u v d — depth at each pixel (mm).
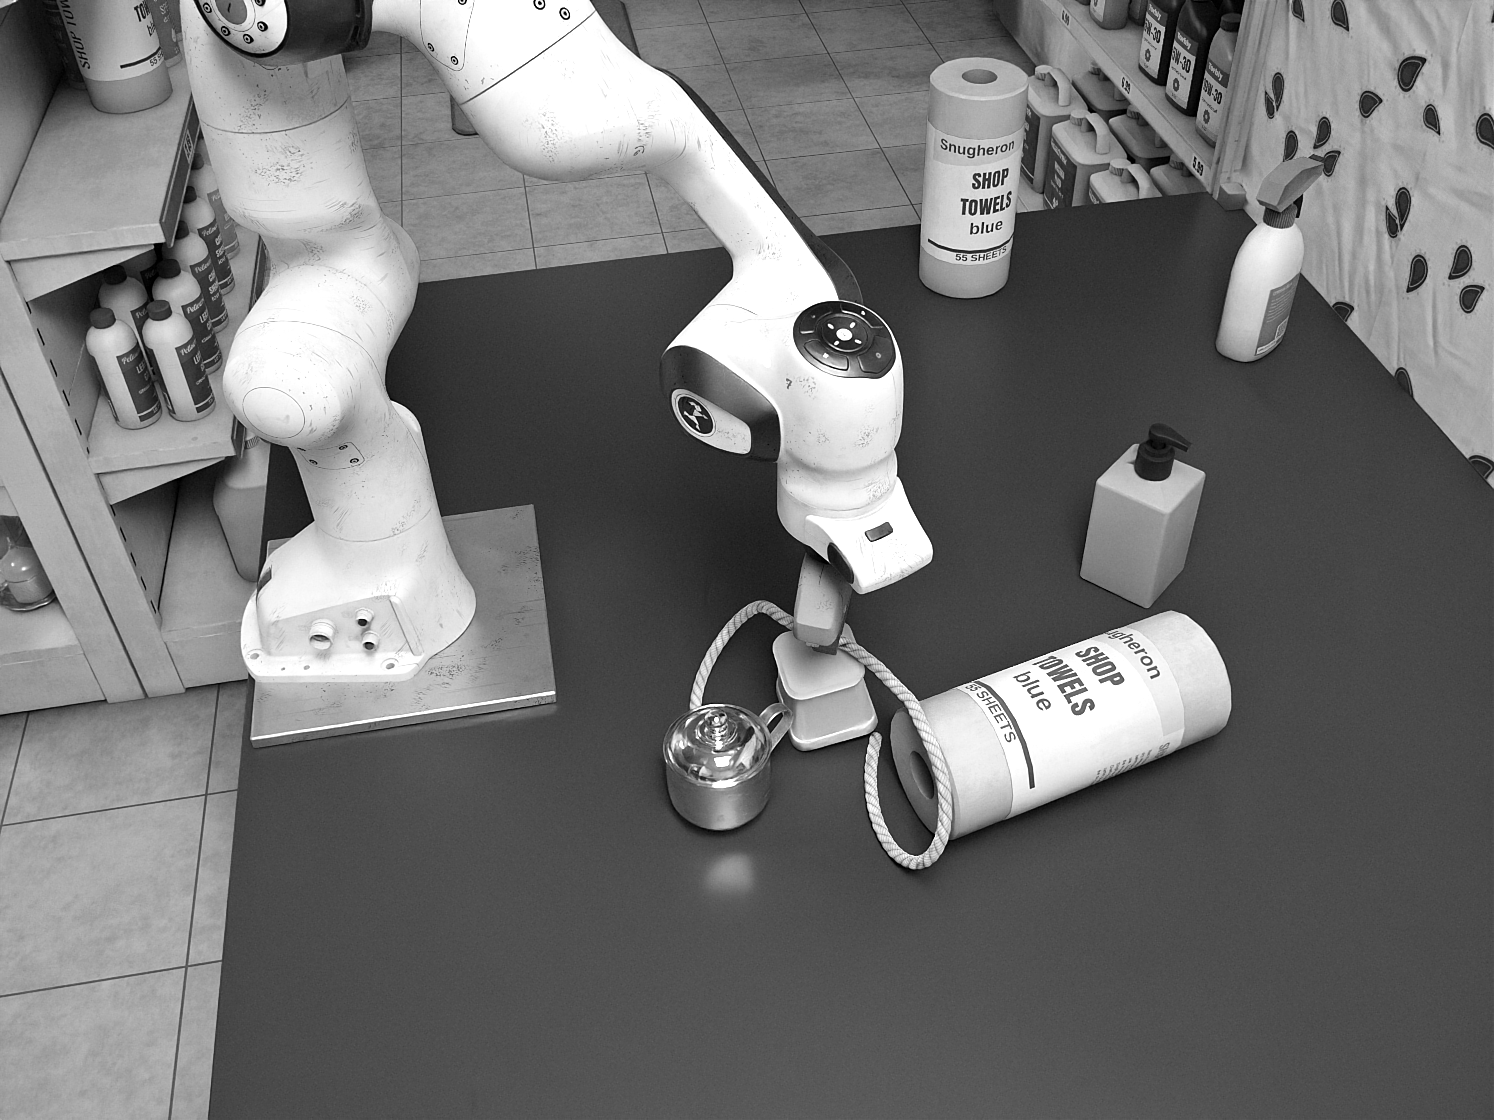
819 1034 1086
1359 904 1158
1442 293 1576
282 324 1094
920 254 1848
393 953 1145
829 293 1059
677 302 1842
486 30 893
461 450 1625
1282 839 1207
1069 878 1184
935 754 1133
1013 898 1171
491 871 1202
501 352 1768
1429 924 1142
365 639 1331
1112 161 2871
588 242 3396
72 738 2289
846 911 1165
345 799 1261
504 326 1810
